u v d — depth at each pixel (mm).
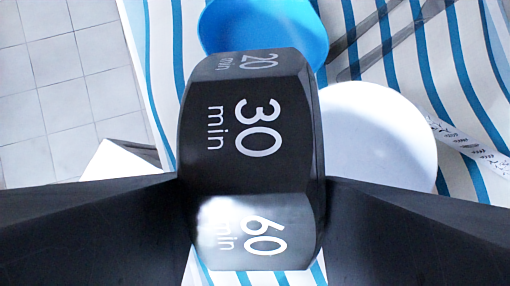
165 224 60
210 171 62
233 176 61
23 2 1214
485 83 282
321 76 285
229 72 71
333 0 290
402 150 248
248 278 273
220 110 65
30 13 1211
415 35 286
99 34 1202
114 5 1209
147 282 52
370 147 266
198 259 275
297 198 60
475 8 287
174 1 291
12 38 1205
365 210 51
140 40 291
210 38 270
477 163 277
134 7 293
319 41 257
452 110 281
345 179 80
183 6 291
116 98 1183
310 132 62
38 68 1196
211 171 62
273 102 64
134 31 291
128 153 362
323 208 66
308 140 61
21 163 1172
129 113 1180
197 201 62
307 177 60
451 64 283
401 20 287
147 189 50
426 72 283
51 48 1200
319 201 63
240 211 63
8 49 1203
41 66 1196
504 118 279
